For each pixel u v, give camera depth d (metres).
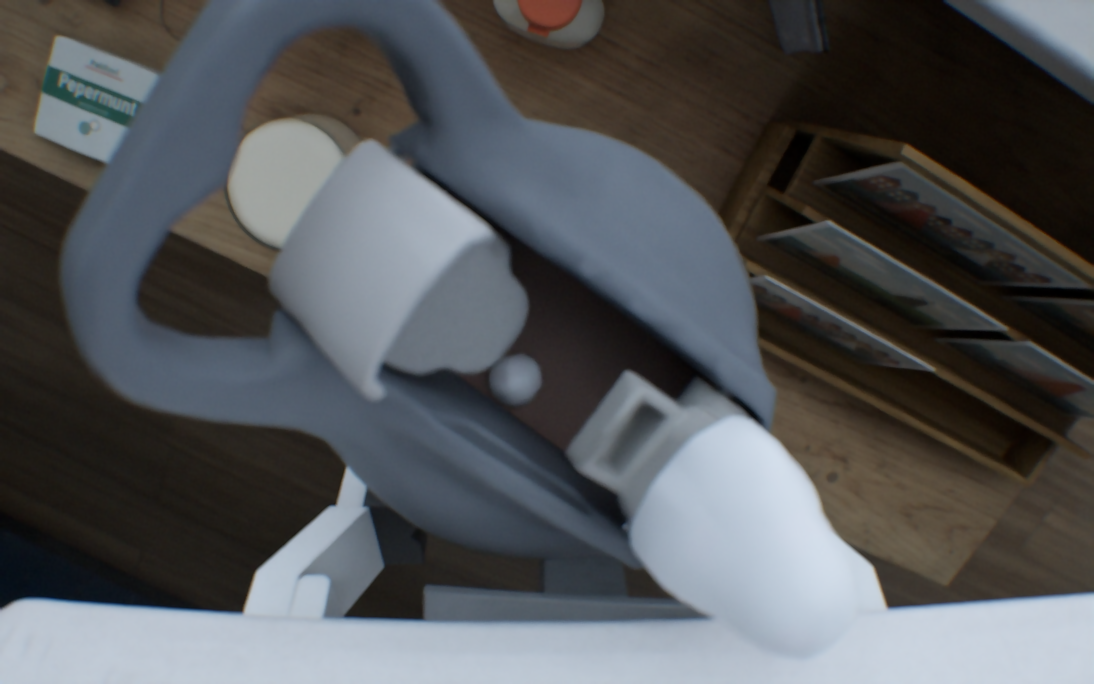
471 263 0.105
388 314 0.084
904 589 1.615
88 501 1.568
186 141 0.076
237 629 0.114
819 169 0.496
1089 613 0.109
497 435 0.118
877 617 0.112
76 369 1.464
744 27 0.556
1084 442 1.491
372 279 0.086
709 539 0.088
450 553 1.589
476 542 0.123
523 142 0.100
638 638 0.112
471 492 0.115
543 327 0.136
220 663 0.109
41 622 0.114
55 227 1.367
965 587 1.614
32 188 1.342
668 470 0.099
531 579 1.608
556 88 0.574
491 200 0.099
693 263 0.114
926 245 0.502
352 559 0.145
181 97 0.074
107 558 1.617
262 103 0.579
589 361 0.137
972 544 0.706
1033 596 1.625
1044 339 0.532
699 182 0.596
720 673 0.106
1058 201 0.594
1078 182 0.588
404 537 0.151
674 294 0.110
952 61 0.559
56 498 1.568
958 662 0.104
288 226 0.533
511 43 0.563
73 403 1.490
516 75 0.571
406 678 0.107
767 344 0.587
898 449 0.671
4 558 1.434
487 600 0.713
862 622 0.112
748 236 0.557
